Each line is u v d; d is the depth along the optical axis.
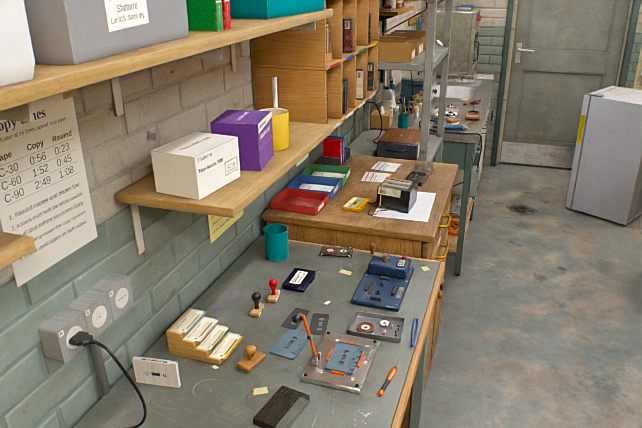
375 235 1.769
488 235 3.773
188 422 1.109
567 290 3.127
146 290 1.330
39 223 0.979
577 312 2.927
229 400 1.167
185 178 1.114
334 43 1.759
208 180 1.137
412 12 4.062
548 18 4.536
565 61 4.611
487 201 4.309
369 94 2.197
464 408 2.305
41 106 0.951
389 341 1.344
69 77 0.636
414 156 2.505
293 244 1.817
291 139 1.499
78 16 0.681
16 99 0.570
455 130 3.030
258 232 1.915
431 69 2.223
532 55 4.675
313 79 1.656
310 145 1.462
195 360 1.287
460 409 2.300
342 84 1.859
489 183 4.660
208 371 1.251
